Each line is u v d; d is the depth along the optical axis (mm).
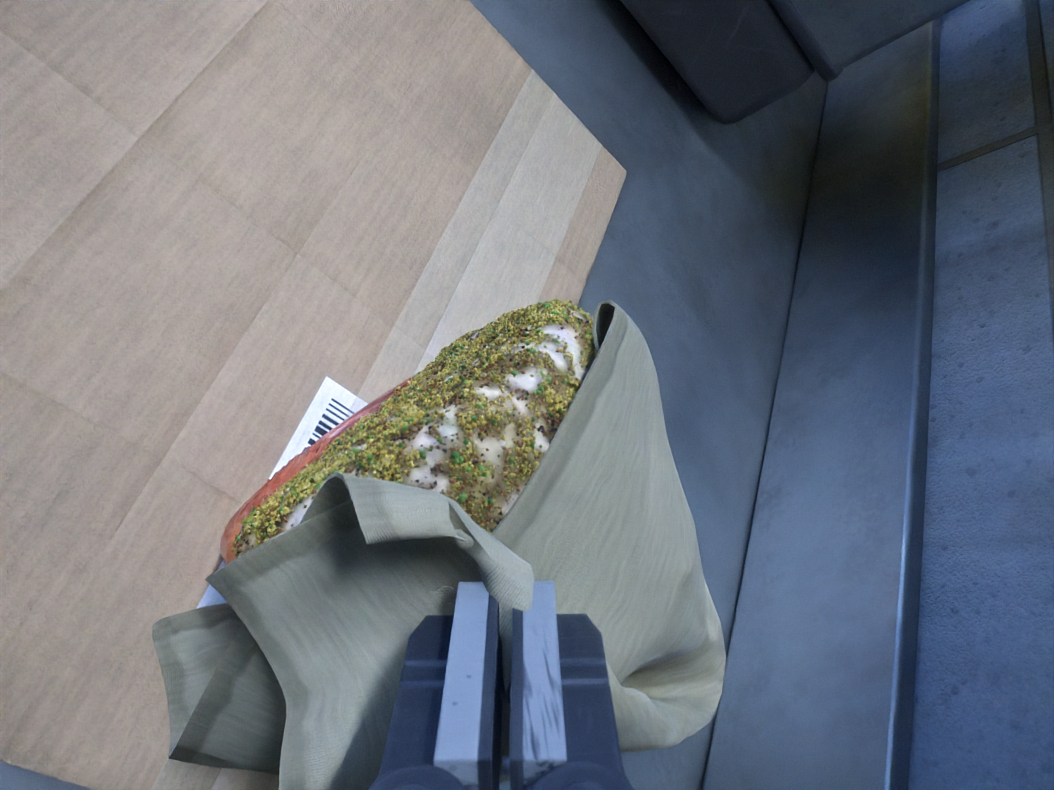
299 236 215
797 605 308
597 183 317
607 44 352
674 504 150
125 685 163
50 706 153
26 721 150
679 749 290
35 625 154
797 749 273
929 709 264
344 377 217
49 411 164
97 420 170
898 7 304
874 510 307
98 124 183
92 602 162
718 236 386
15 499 156
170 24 201
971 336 343
